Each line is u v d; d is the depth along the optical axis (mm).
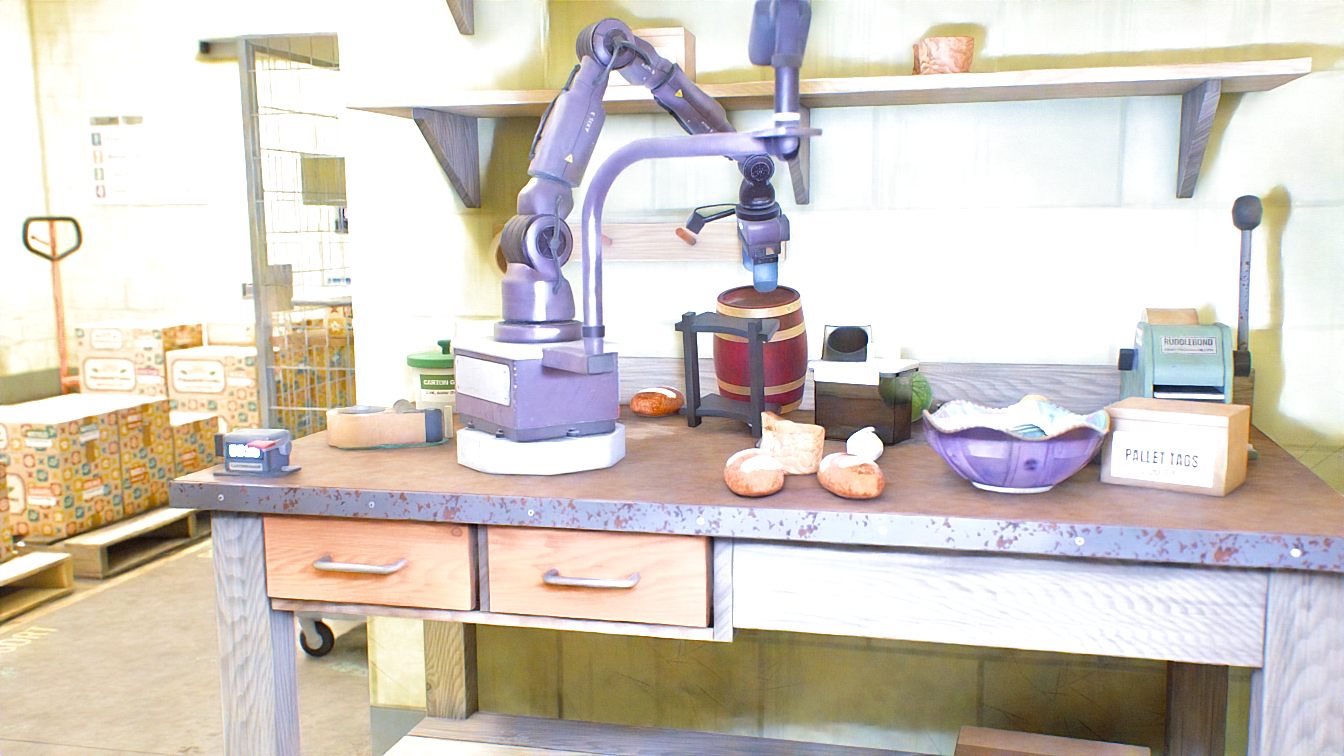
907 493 1591
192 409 5573
